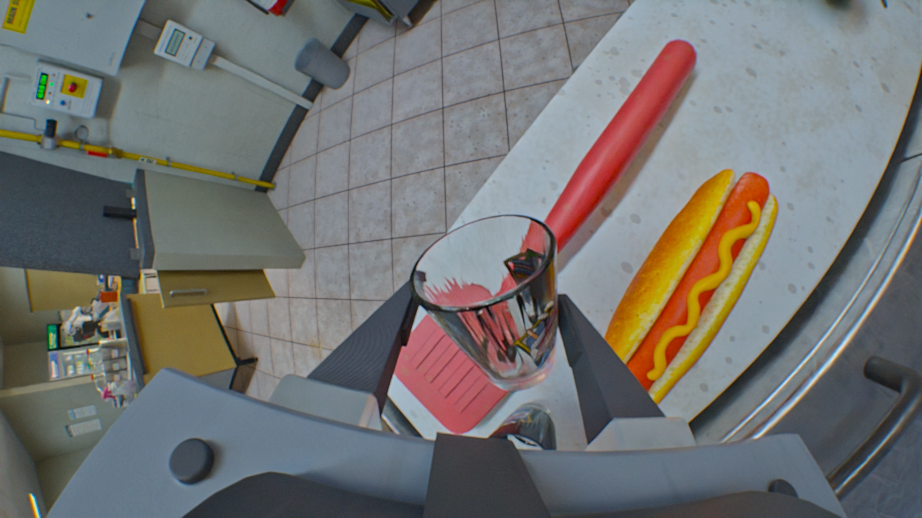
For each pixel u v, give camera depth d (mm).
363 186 1442
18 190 465
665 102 143
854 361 83
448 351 213
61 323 3158
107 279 3838
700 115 153
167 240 957
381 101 1404
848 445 79
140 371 1158
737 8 131
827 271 124
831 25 97
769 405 111
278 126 1595
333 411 54
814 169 120
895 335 70
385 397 74
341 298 1507
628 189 175
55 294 2924
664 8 155
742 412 127
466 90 1201
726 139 146
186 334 1564
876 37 78
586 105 185
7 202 408
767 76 129
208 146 1326
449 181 1235
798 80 119
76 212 700
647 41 163
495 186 214
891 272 74
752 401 125
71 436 2967
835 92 106
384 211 1381
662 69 139
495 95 1145
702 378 154
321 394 56
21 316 2361
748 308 143
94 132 777
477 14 1175
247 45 1120
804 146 122
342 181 1509
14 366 2129
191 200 1235
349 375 65
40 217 534
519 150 206
